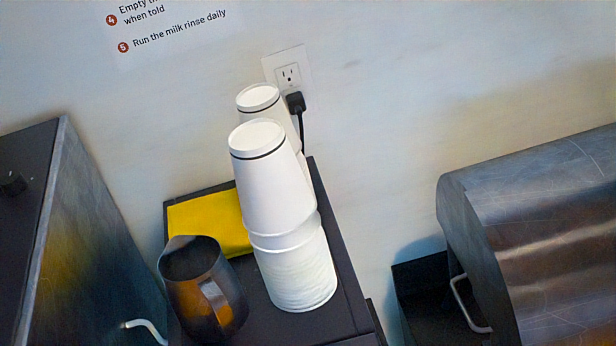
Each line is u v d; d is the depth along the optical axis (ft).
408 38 3.266
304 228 2.469
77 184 3.065
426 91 3.464
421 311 4.254
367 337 2.525
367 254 4.183
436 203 3.619
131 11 3.054
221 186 3.549
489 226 2.731
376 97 3.464
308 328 2.648
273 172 2.299
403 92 3.457
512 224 2.709
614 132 2.921
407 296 4.379
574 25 3.291
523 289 2.639
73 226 2.846
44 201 2.687
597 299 2.603
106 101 3.355
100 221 3.252
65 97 3.322
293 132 2.890
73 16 3.063
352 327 2.582
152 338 3.572
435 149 3.706
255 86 2.874
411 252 4.202
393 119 3.558
